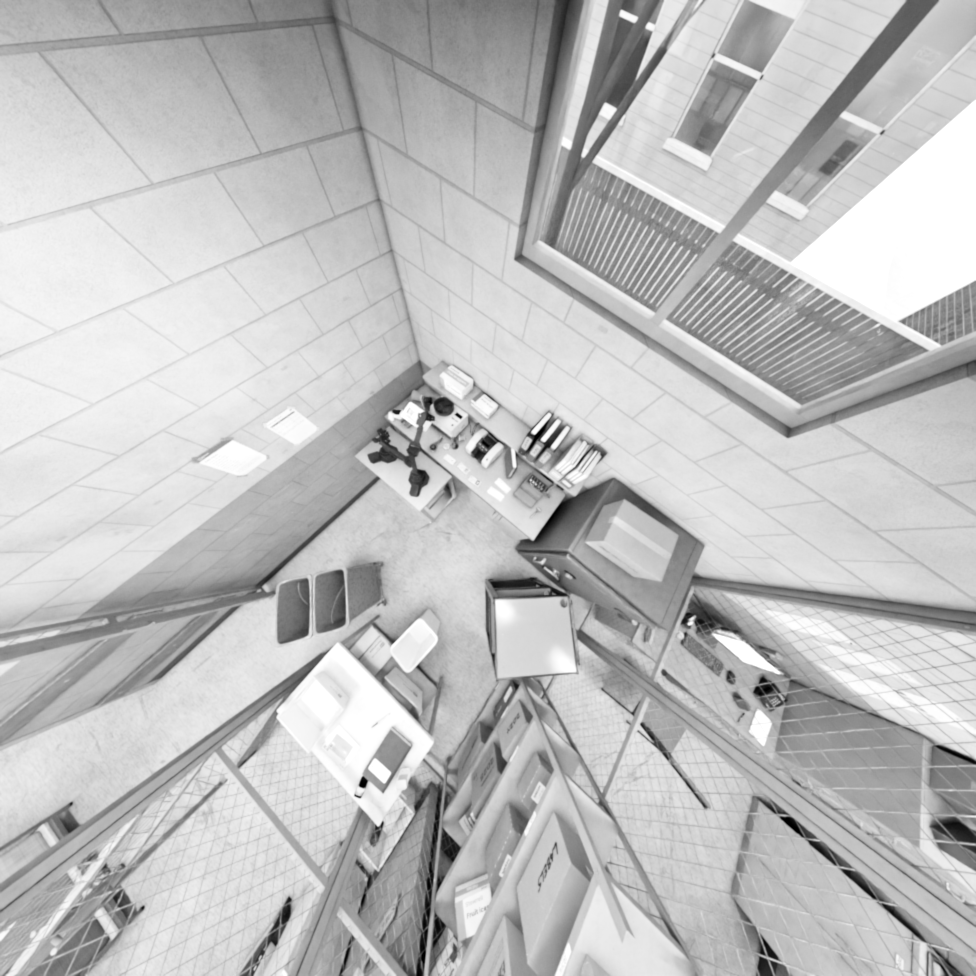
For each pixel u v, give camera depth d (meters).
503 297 1.084
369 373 1.741
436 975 1.386
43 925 0.985
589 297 0.905
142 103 0.609
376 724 1.536
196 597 1.819
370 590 2.159
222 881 1.771
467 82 0.657
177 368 0.960
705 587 1.671
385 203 1.120
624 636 2.145
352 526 2.689
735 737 2.447
